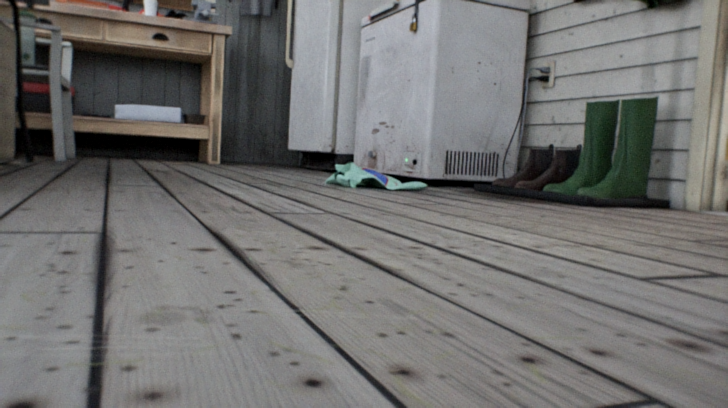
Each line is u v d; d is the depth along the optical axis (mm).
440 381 331
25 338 361
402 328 429
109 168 2450
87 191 1365
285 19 4489
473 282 605
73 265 573
